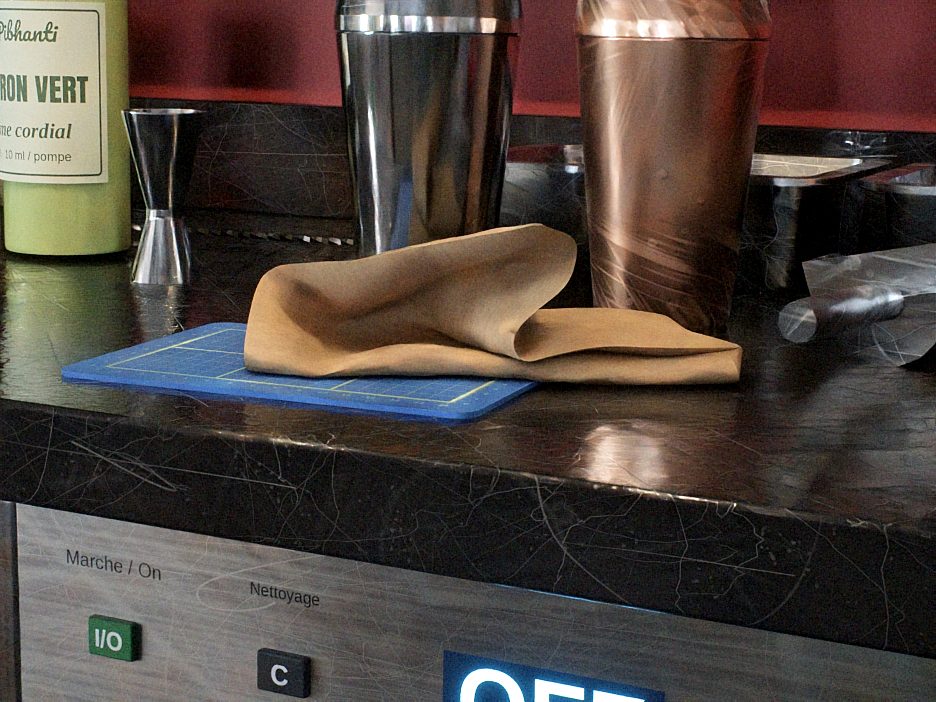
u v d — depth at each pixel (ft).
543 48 4.063
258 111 4.271
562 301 3.051
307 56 4.339
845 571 1.754
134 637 2.335
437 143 2.812
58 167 3.376
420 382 2.312
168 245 3.165
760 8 2.705
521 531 1.906
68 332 2.666
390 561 1.985
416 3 2.756
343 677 2.208
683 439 2.059
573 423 2.129
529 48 4.079
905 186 2.958
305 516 2.025
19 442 2.195
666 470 1.915
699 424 2.137
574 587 1.888
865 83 3.754
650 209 2.727
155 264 3.161
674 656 2.005
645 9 2.654
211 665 2.296
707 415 2.187
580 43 2.763
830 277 2.556
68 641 2.396
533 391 2.308
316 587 2.205
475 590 2.105
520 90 4.105
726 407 2.235
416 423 2.114
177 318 2.807
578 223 3.291
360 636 2.187
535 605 2.073
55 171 3.376
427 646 2.147
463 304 2.420
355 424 2.102
